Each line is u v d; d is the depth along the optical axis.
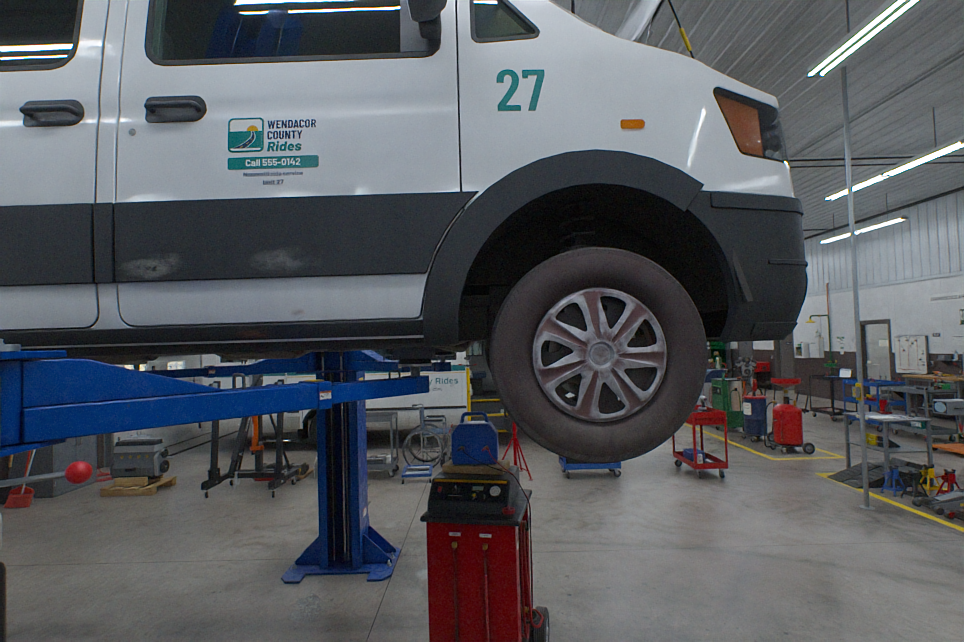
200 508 6.061
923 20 4.715
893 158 8.294
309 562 4.351
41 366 1.126
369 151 1.657
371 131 1.662
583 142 1.671
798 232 1.778
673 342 1.669
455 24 1.712
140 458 6.851
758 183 1.739
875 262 12.551
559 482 6.735
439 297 1.631
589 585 3.885
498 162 1.655
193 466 8.282
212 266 1.635
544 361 1.716
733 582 3.863
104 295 1.650
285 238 1.634
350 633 3.327
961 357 10.368
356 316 1.654
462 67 1.685
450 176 1.650
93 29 1.721
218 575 4.240
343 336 1.664
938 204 10.783
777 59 5.351
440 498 2.777
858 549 4.381
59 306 1.653
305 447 9.603
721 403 9.846
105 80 1.691
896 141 7.754
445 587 2.674
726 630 3.236
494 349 1.676
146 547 4.893
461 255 1.627
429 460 8.106
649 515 5.381
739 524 5.047
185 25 2.834
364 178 1.652
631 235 2.141
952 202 10.460
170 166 1.658
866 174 9.351
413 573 4.176
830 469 6.976
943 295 10.729
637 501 5.855
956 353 10.356
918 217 11.281
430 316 1.638
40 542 5.098
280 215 1.636
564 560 4.340
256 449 6.803
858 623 3.267
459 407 9.117
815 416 11.362
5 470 6.660
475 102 1.672
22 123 1.678
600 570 4.132
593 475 7.033
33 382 1.115
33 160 1.663
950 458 7.371
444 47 1.696
